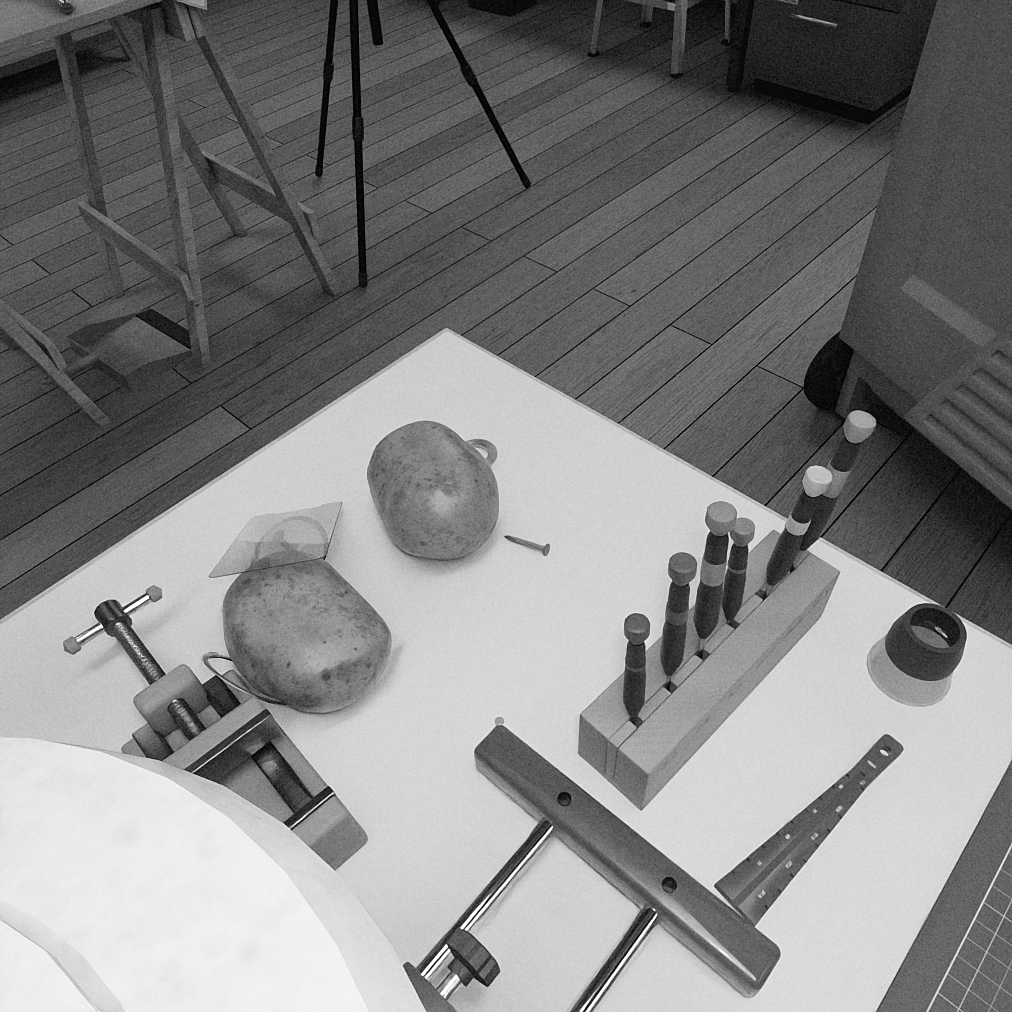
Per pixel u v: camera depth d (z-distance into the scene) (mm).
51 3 1342
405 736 445
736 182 2321
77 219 2352
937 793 412
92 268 2174
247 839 121
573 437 593
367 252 2163
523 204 2291
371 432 606
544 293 2004
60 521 1577
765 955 344
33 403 1815
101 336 1963
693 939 352
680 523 535
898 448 1607
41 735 455
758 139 2489
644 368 1800
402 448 507
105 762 130
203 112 2801
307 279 2091
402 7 3409
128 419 1765
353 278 2085
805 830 399
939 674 425
